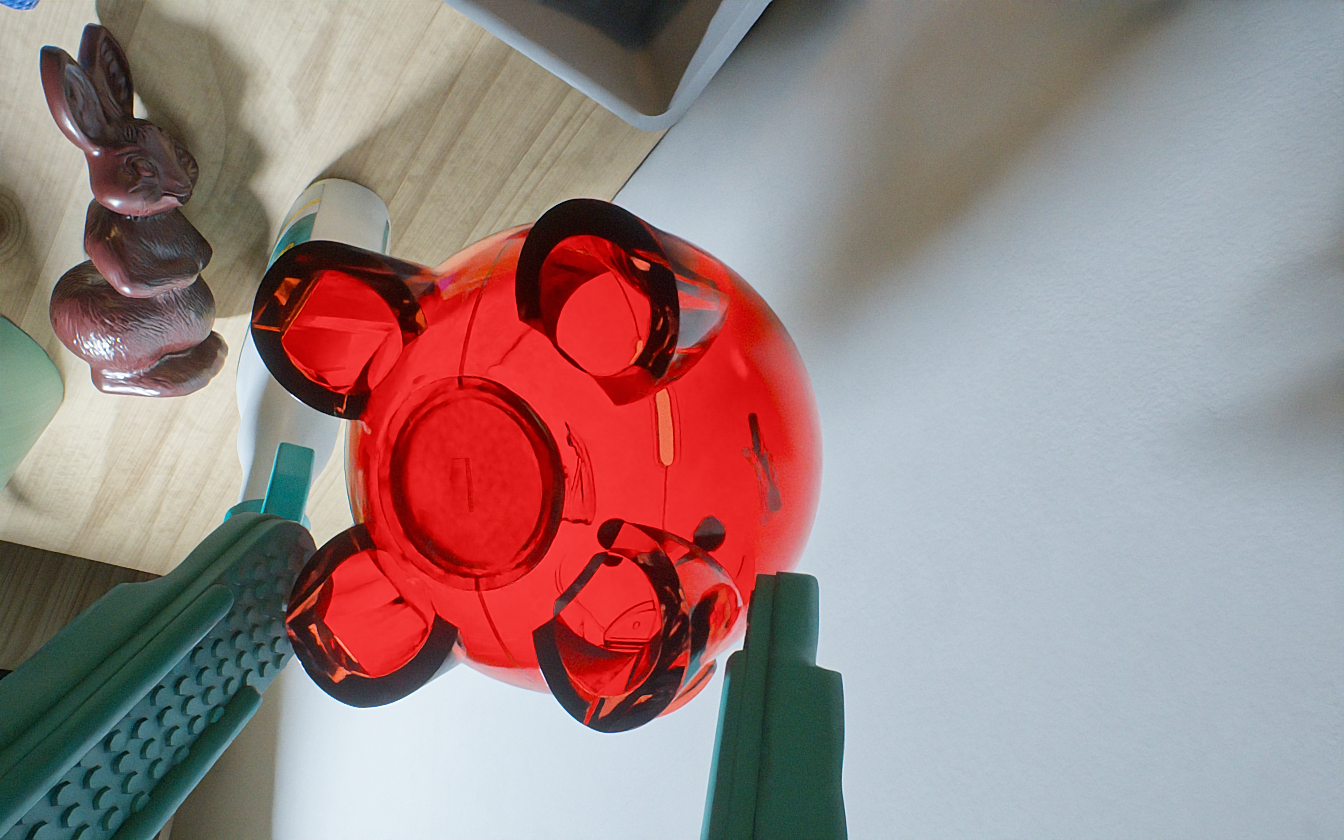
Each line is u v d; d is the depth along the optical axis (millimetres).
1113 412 206
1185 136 218
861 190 317
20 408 470
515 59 425
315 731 557
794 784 98
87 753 108
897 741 218
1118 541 193
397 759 444
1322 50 199
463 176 465
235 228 462
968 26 304
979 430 235
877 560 245
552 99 443
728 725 108
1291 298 183
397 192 465
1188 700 170
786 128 376
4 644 748
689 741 278
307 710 585
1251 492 175
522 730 360
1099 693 184
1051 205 244
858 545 253
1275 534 169
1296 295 183
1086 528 200
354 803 466
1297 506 168
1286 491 170
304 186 452
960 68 299
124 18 381
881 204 305
